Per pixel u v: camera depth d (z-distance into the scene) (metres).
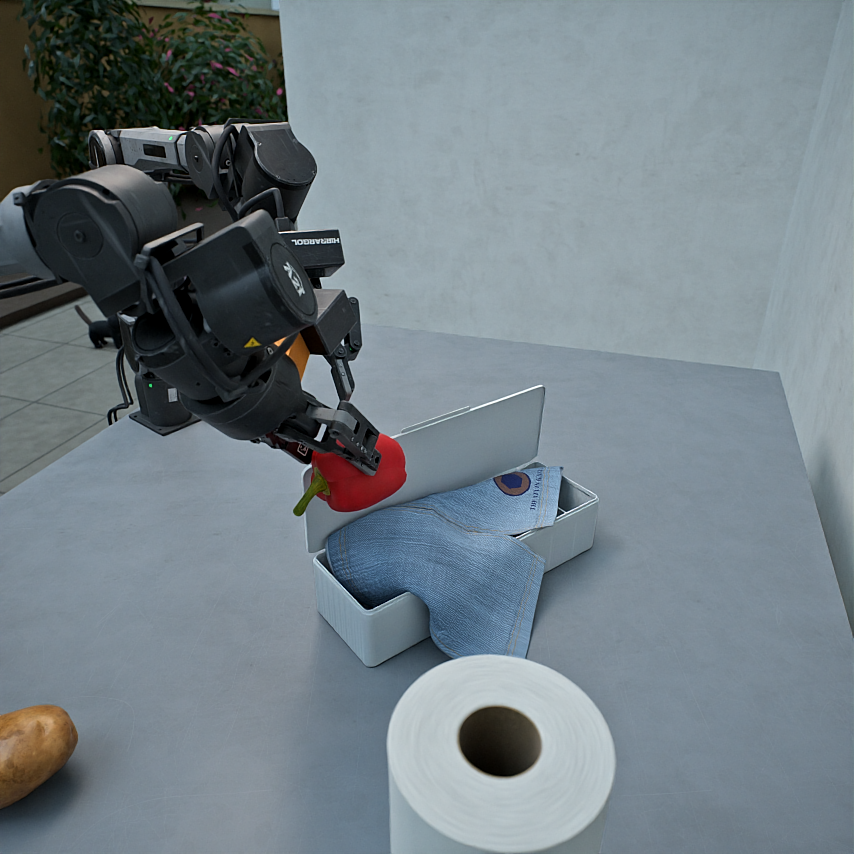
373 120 2.651
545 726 0.353
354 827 0.545
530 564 0.746
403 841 0.340
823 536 0.870
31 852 0.528
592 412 1.165
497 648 0.697
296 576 0.802
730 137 2.292
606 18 2.257
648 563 0.824
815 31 2.099
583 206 2.539
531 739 0.361
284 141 0.655
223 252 0.408
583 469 1.007
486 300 2.826
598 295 2.667
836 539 1.203
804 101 2.184
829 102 1.979
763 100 2.217
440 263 2.820
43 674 0.677
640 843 0.534
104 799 0.565
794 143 2.242
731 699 0.652
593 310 2.699
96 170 0.414
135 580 0.796
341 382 0.662
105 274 0.406
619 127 2.386
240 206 0.693
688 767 0.591
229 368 0.462
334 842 0.534
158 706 0.644
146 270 0.393
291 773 0.585
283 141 0.654
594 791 0.323
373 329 1.508
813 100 2.175
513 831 0.306
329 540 0.722
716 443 1.075
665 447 1.063
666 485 0.971
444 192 2.685
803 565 0.822
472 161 2.598
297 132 2.771
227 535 0.869
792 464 1.021
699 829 0.544
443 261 2.812
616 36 2.270
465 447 0.802
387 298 2.970
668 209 2.450
